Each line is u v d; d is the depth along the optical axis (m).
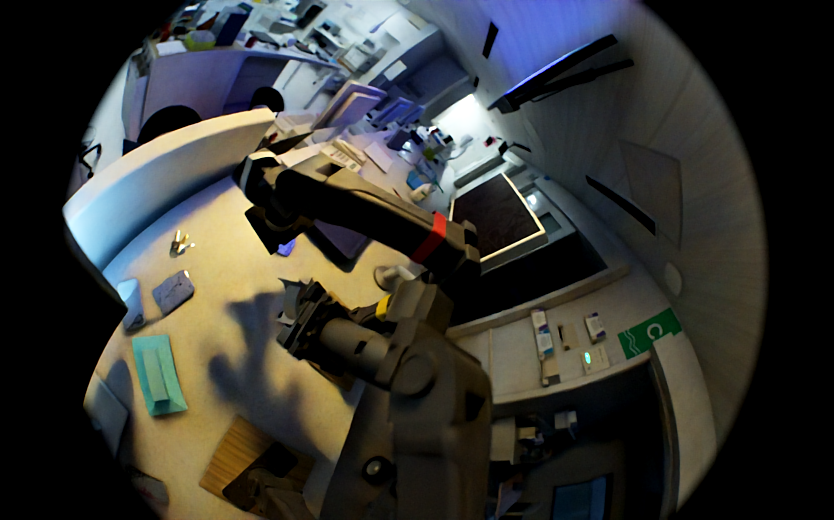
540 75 0.475
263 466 0.227
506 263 2.525
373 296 0.726
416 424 0.112
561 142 1.856
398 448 0.108
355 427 1.374
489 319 1.998
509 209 0.441
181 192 0.274
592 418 1.835
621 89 0.449
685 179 0.349
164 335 0.194
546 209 2.666
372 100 0.919
